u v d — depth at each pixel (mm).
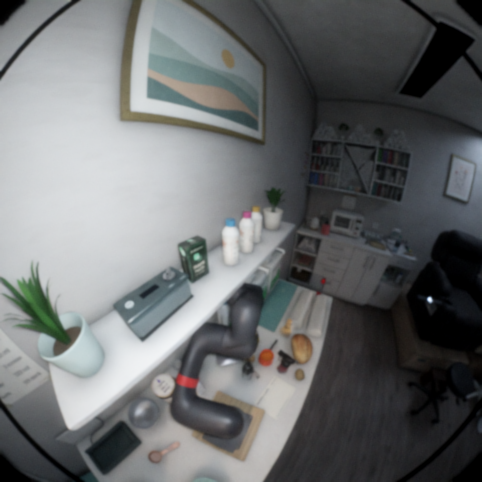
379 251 1435
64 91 119
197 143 422
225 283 442
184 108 332
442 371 568
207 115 400
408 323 1135
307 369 528
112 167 256
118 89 198
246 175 691
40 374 136
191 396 260
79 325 192
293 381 488
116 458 153
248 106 540
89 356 166
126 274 342
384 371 962
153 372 452
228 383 491
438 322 688
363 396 821
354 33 408
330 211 2114
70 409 98
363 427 583
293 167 1266
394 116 1146
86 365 157
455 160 841
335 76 982
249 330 338
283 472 417
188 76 297
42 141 127
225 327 377
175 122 320
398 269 1643
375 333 1384
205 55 300
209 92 371
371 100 1203
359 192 1598
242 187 690
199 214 516
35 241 158
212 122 425
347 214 1703
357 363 1124
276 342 646
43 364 150
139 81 215
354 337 1401
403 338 1108
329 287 1943
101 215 264
